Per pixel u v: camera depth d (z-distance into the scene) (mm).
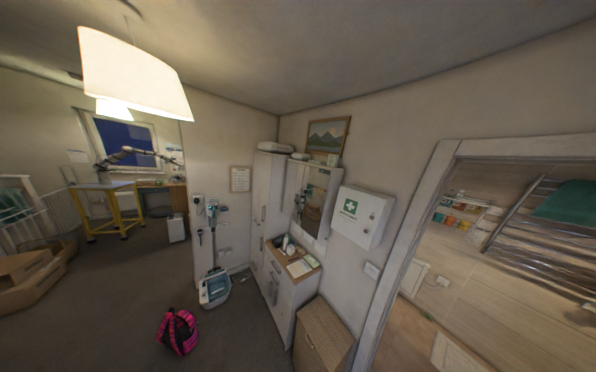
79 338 1478
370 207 813
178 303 1724
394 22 473
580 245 1311
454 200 1700
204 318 1609
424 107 724
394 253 856
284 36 564
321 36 541
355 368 1165
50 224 2307
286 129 1698
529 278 1458
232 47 676
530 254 1437
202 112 1358
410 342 1686
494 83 590
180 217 2576
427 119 717
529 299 1477
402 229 813
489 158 599
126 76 567
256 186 1713
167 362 1333
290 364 1370
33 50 1381
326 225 1188
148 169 3320
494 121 588
